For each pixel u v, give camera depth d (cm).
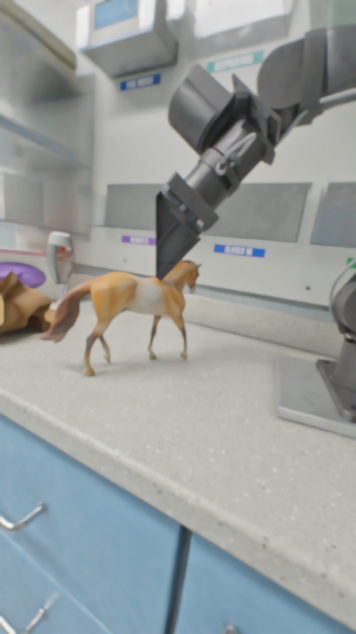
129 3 52.4
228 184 33.2
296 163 51.1
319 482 20.5
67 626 32.2
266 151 32.0
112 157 70.2
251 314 59.8
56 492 28.4
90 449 21.9
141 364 38.3
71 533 28.4
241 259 59.2
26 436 29.3
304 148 50.1
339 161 48.0
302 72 27.5
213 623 21.0
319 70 27.1
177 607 25.4
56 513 29.1
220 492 18.4
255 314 59.4
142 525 22.9
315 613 16.8
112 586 26.5
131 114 65.5
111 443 21.8
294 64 28.2
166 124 61.8
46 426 24.3
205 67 55.8
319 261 52.2
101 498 24.9
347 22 40.0
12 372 31.2
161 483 19.0
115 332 51.7
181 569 24.3
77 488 26.5
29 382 29.5
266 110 29.1
